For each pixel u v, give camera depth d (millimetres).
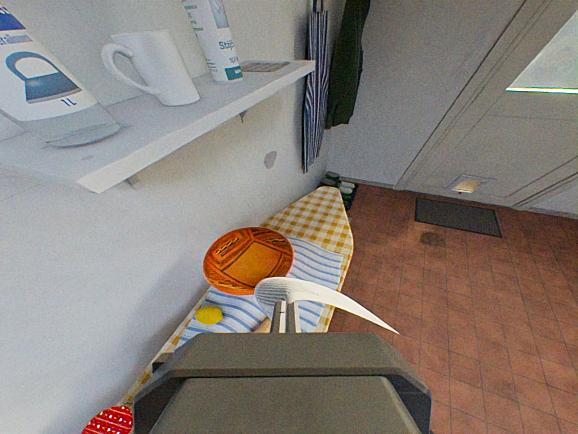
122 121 244
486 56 963
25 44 144
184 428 54
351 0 803
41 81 155
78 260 338
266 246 626
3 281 267
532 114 1120
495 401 926
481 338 1099
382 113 1383
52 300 325
